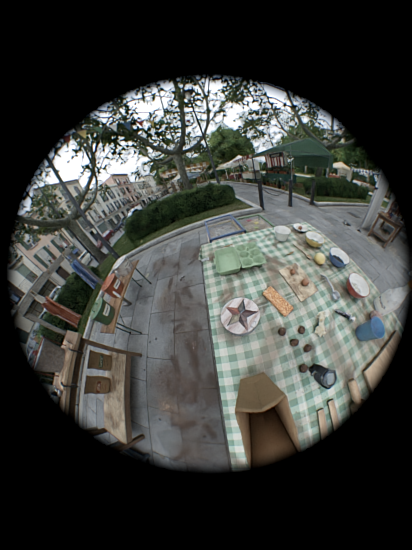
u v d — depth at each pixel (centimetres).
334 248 31.6
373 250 65.5
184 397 59.3
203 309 118.4
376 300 12.3
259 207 230.7
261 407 6.9
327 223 146.8
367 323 10.2
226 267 49.9
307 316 25.9
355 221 120.4
